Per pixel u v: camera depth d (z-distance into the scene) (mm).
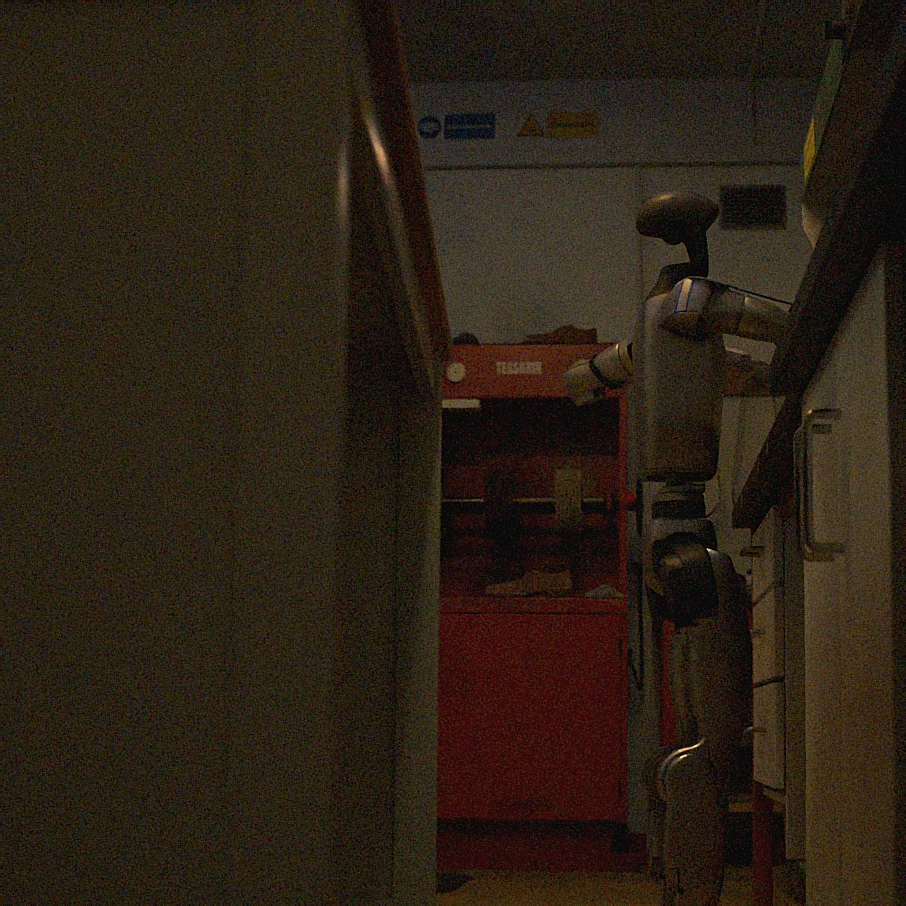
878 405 1548
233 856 854
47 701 873
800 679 3131
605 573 5879
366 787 2019
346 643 2043
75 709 873
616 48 6032
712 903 2654
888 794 1478
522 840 5397
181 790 865
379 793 2018
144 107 917
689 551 2729
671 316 2772
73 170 913
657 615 2944
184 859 860
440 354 2084
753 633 3353
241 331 898
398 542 2053
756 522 3657
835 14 5691
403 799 2010
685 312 2744
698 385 2807
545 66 6210
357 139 1151
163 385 895
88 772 868
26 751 870
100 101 918
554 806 5339
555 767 5356
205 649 875
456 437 6090
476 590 5907
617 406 5885
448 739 5397
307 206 900
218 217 907
